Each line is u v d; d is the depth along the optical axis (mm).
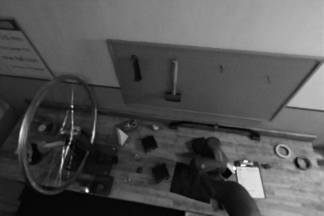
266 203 1220
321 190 1254
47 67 1244
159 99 1320
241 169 1336
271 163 1358
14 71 1336
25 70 1306
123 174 1341
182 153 1414
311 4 712
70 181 1139
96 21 916
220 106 1274
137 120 1579
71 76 1017
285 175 1311
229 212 692
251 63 952
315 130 1349
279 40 847
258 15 774
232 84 1091
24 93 1579
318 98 1094
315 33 796
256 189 1263
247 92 1124
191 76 1091
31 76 1368
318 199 1225
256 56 914
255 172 1322
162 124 1552
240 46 902
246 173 1320
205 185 833
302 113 1223
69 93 1470
